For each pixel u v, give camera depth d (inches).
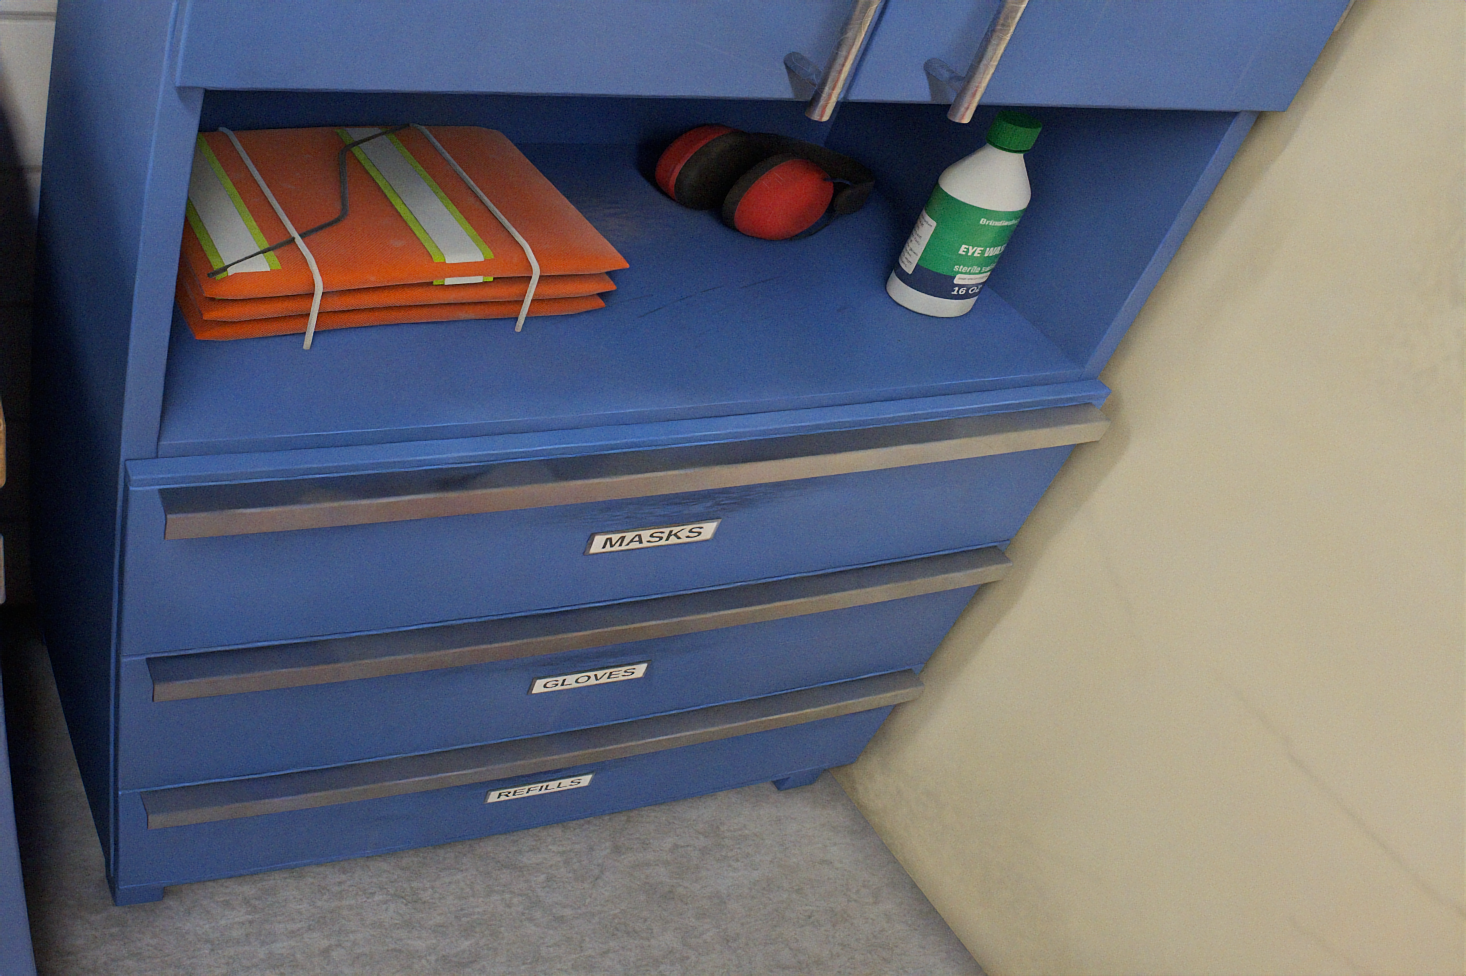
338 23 25.81
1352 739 36.89
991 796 49.12
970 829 49.99
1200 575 41.80
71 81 36.81
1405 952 34.59
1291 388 39.35
